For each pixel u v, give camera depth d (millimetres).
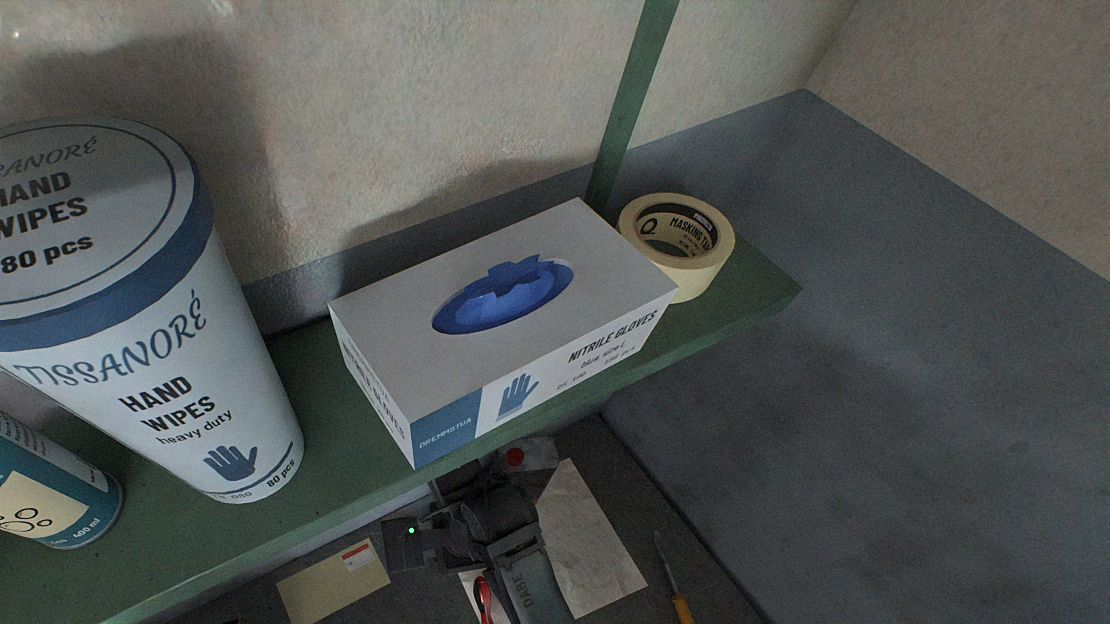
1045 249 381
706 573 887
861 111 443
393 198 353
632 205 413
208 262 183
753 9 368
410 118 309
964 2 362
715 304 414
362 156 315
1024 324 410
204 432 234
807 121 484
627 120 385
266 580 877
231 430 247
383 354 301
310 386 375
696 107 425
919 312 471
